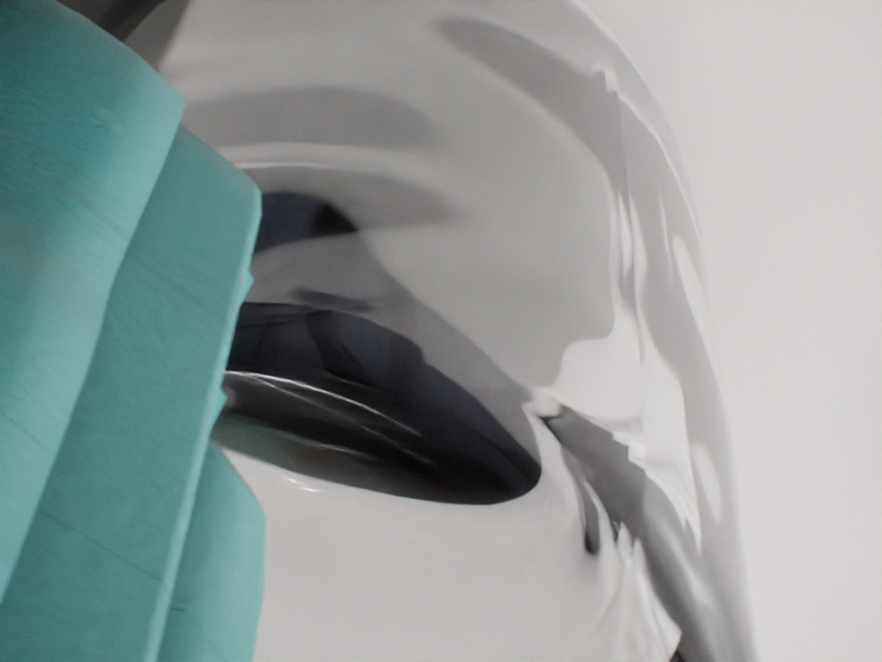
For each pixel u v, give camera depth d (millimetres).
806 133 149
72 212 55
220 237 62
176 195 62
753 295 153
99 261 54
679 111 149
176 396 52
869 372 155
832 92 148
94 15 148
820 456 158
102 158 59
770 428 157
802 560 161
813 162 150
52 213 54
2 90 59
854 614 162
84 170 58
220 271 60
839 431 157
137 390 51
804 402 156
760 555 161
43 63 62
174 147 65
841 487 158
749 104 149
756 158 150
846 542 160
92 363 50
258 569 50
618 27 147
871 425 157
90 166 58
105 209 57
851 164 150
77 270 53
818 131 149
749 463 158
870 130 149
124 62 66
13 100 59
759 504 159
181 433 51
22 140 57
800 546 160
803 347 155
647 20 147
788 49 147
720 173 150
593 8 147
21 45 62
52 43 63
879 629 162
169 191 62
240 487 52
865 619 162
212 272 60
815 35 147
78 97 61
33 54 62
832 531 160
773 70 148
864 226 151
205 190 64
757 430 157
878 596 161
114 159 59
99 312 52
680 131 149
